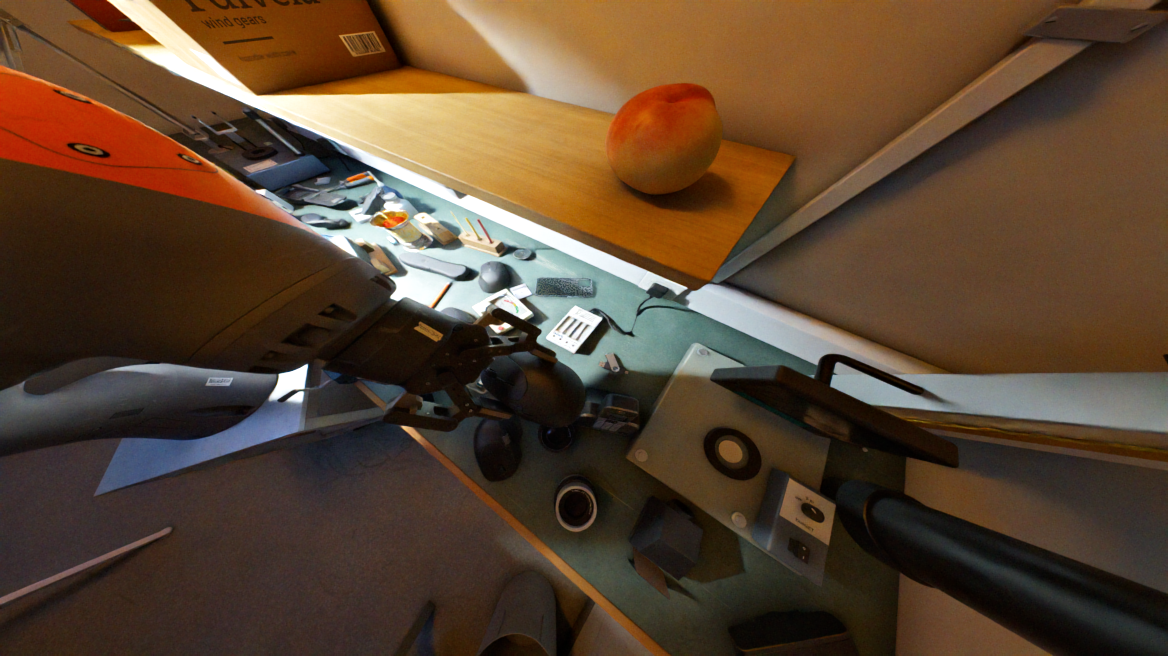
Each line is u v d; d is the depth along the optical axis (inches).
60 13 32.39
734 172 8.56
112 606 31.71
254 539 35.43
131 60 37.46
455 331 7.73
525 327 8.87
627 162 6.29
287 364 4.94
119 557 34.24
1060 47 5.07
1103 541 10.09
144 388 17.91
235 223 4.46
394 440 42.76
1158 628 4.01
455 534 35.98
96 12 19.77
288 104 11.74
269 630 30.74
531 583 31.74
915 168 8.05
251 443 21.77
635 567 12.78
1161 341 8.47
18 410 13.63
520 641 30.39
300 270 4.89
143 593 32.37
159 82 40.10
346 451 41.75
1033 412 6.58
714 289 17.24
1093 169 6.39
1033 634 4.94
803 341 16.33
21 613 31.29
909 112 7.16
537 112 11.52
